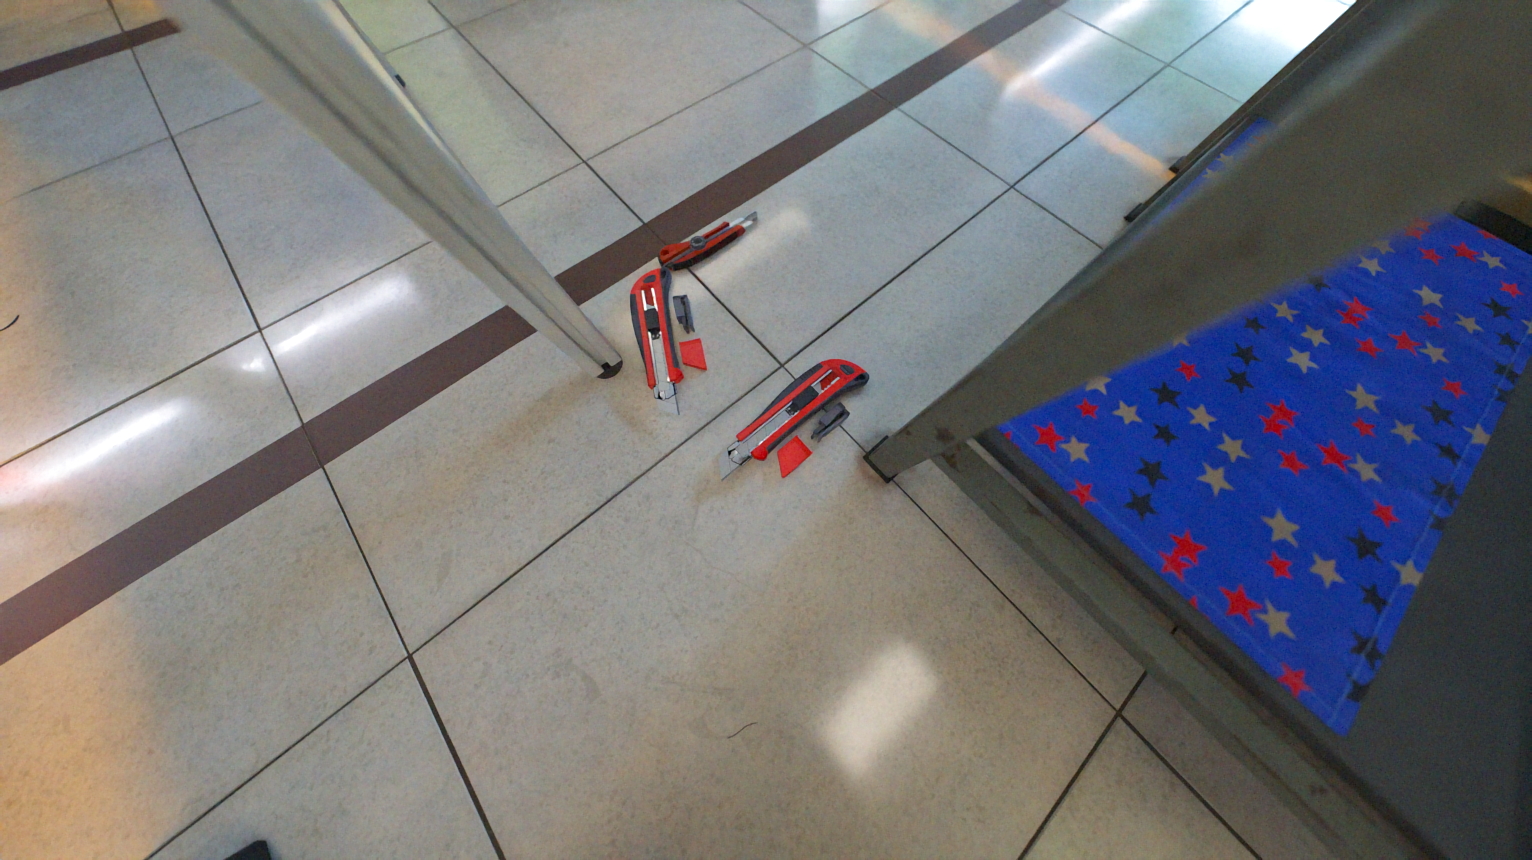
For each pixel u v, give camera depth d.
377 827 0.329
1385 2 0.341
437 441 0.450
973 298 0.530
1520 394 0.310
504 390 0.474
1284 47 0.746
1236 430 0.296
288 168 0.605
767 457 0.447
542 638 0.380
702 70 0.704
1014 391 0.193
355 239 0.556
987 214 0.585
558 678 0.368
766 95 0.680
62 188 0.586
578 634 0.381
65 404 0.462
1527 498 0.280
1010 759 0.349
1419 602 0.255
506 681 0.367
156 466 0.437
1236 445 0.291
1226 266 0.102
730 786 0.340
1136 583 0.266
